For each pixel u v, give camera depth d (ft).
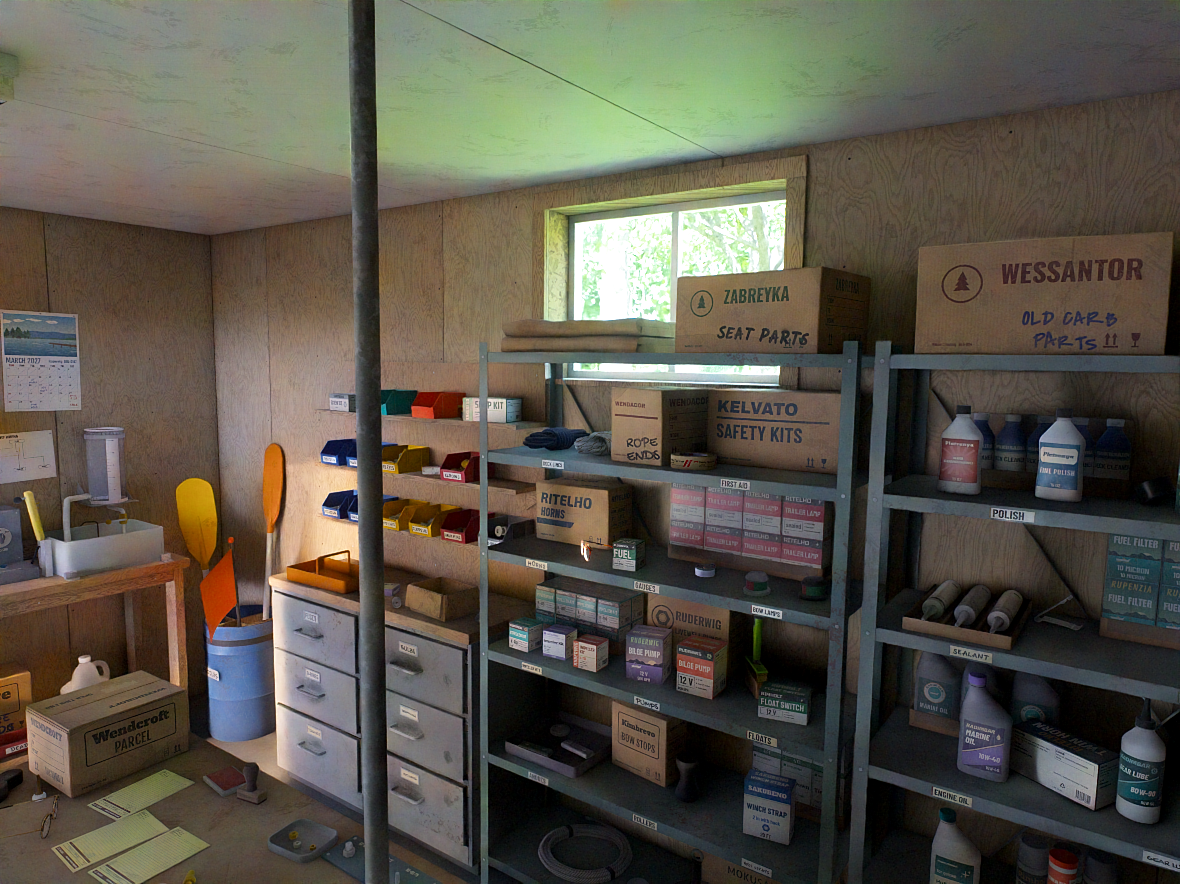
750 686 7.558
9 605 9.989
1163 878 6.234
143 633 13.030
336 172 8.752
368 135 2.116
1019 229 6.444
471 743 8.804
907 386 7.052
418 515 10.278
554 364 9.287
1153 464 6.052
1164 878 6.230
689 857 8.815
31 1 4.595
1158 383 5.992
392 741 9.529
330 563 11.094
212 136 7.378
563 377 9.726
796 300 6.336
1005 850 6.894
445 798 9.054
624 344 7.310
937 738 6.650
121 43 5.199
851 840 6.327
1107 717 6.366
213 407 13.717
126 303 12.438
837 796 6.418
